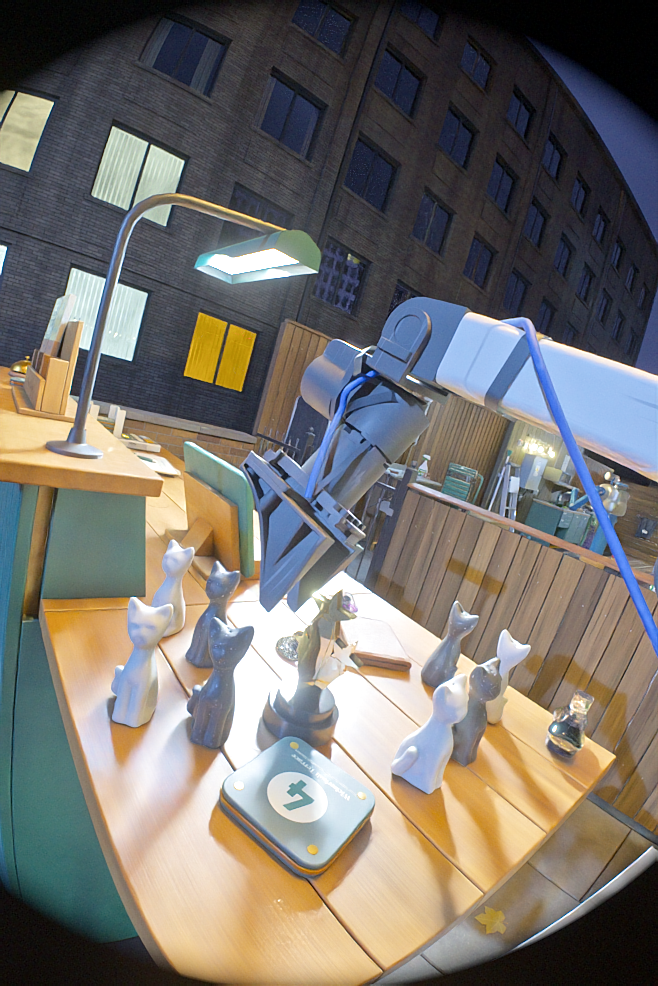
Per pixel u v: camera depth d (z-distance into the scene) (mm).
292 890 259
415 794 373
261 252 636
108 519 524
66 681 389
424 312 319
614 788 1602
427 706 518
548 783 424
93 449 533
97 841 664
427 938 239
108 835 262
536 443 6822
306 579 399
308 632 422
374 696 511
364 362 372
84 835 644
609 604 1743
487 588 2179
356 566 4030
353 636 607
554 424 271
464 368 304
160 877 243
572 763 466
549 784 423
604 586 1778
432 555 2448
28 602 511
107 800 286
